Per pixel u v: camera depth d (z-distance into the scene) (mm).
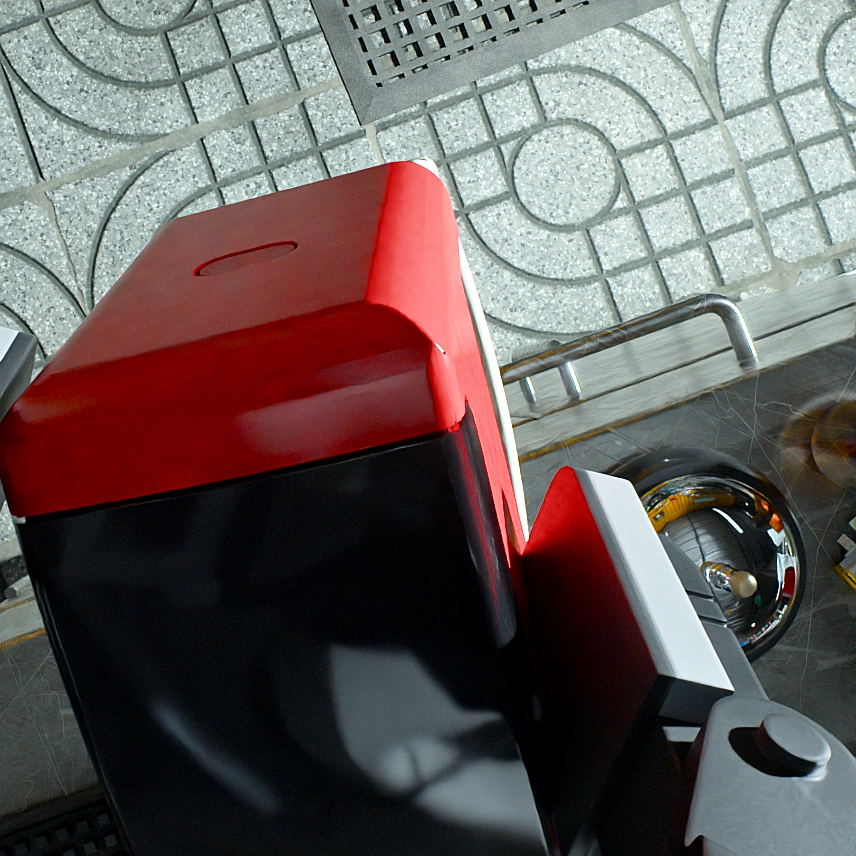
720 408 456
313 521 100
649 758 94
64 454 104
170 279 130
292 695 104
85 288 1387
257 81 1395
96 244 1389
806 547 454
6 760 454
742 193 1382
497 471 124
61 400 105
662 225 1381
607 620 105
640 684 95
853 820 81
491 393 193
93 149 1394
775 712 90
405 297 103
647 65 1390
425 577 100
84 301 1386
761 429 456
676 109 1387
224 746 107
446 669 102
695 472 434
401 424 98
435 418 98
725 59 1389
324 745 106
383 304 101
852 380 456
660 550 111
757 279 1377
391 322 99
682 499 419
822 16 1389
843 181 1381
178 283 127
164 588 104
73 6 1401
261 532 101
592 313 1378
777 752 84
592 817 99
